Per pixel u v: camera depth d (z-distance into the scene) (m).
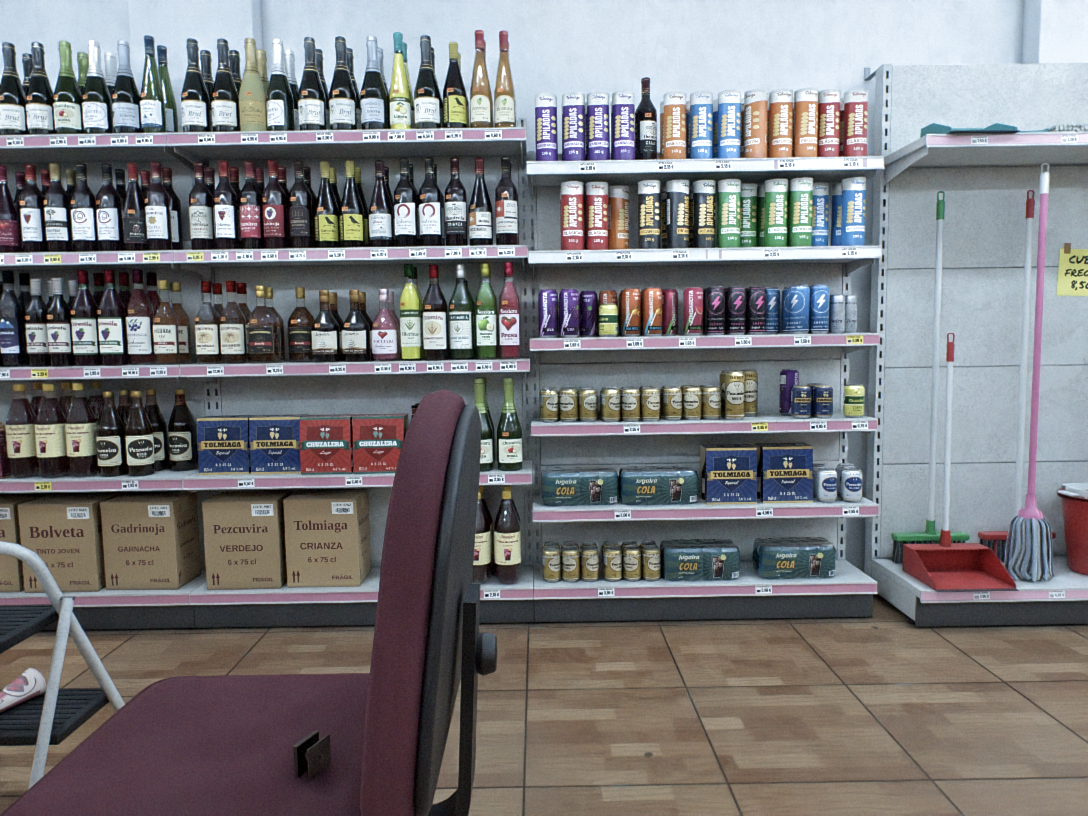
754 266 2.664
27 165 2.441
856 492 2.494
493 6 2.740
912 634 2.396
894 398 2.707
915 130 2.624
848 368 2.696
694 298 2.472
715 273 2.665
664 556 2.540
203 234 2.450
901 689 2.024
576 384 2.699
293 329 2.545
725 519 2.744
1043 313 2.682
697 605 2.531
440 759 0.834
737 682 2.080
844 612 2.535
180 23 2.645
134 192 2.440
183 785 0.821
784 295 2.550
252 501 2.493
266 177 2.631
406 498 0.734
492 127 2.517
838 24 2.750
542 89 2.766
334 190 2.543
